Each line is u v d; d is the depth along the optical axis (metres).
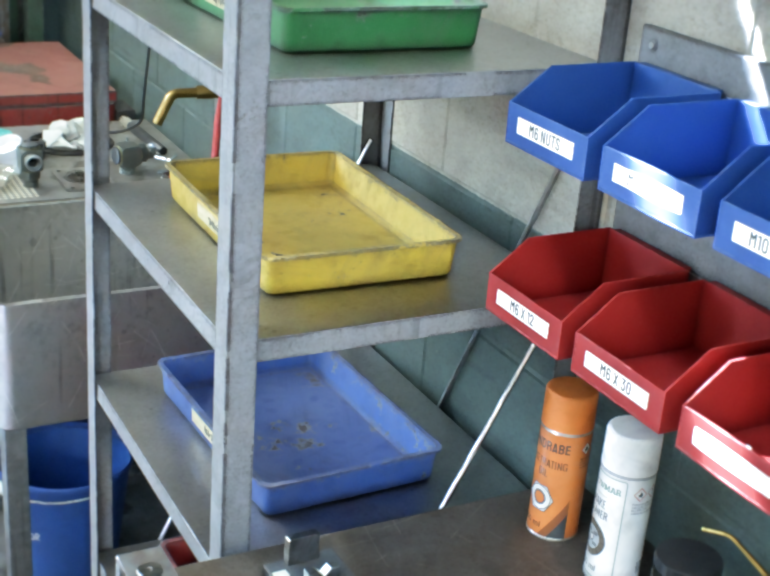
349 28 1.453
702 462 1.178
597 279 1.555
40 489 2.403
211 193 1.881
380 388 2.046
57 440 2.651
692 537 1.505
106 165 1.892
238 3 1.262
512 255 1.478
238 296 1.391
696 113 1.293
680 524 1.522
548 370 1.738
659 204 1.190
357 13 1.449
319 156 1.947
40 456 2.641
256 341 1.424
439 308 1.552
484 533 1.567
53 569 2.506
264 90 1.311
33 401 2.175
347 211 1.857
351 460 1.821
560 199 1.666
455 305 1.565
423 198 1.950
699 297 1.398
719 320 1.378
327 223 1.802
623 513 1.438
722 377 1.201
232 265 1.372
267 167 1.913
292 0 1.751
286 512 1.682
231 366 1.421
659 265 1.457
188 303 1.528
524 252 1.485
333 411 1.955
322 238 1.743
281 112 2.462
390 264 1.602
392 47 1.493
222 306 1.405
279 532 1.640
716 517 1.464
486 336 1.878
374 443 1.872
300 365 2.086
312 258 1.544
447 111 1.900
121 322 2.197
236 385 1.434
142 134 3.011
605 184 1.260
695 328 1.415
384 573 1.472
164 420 1.892
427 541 1.541
